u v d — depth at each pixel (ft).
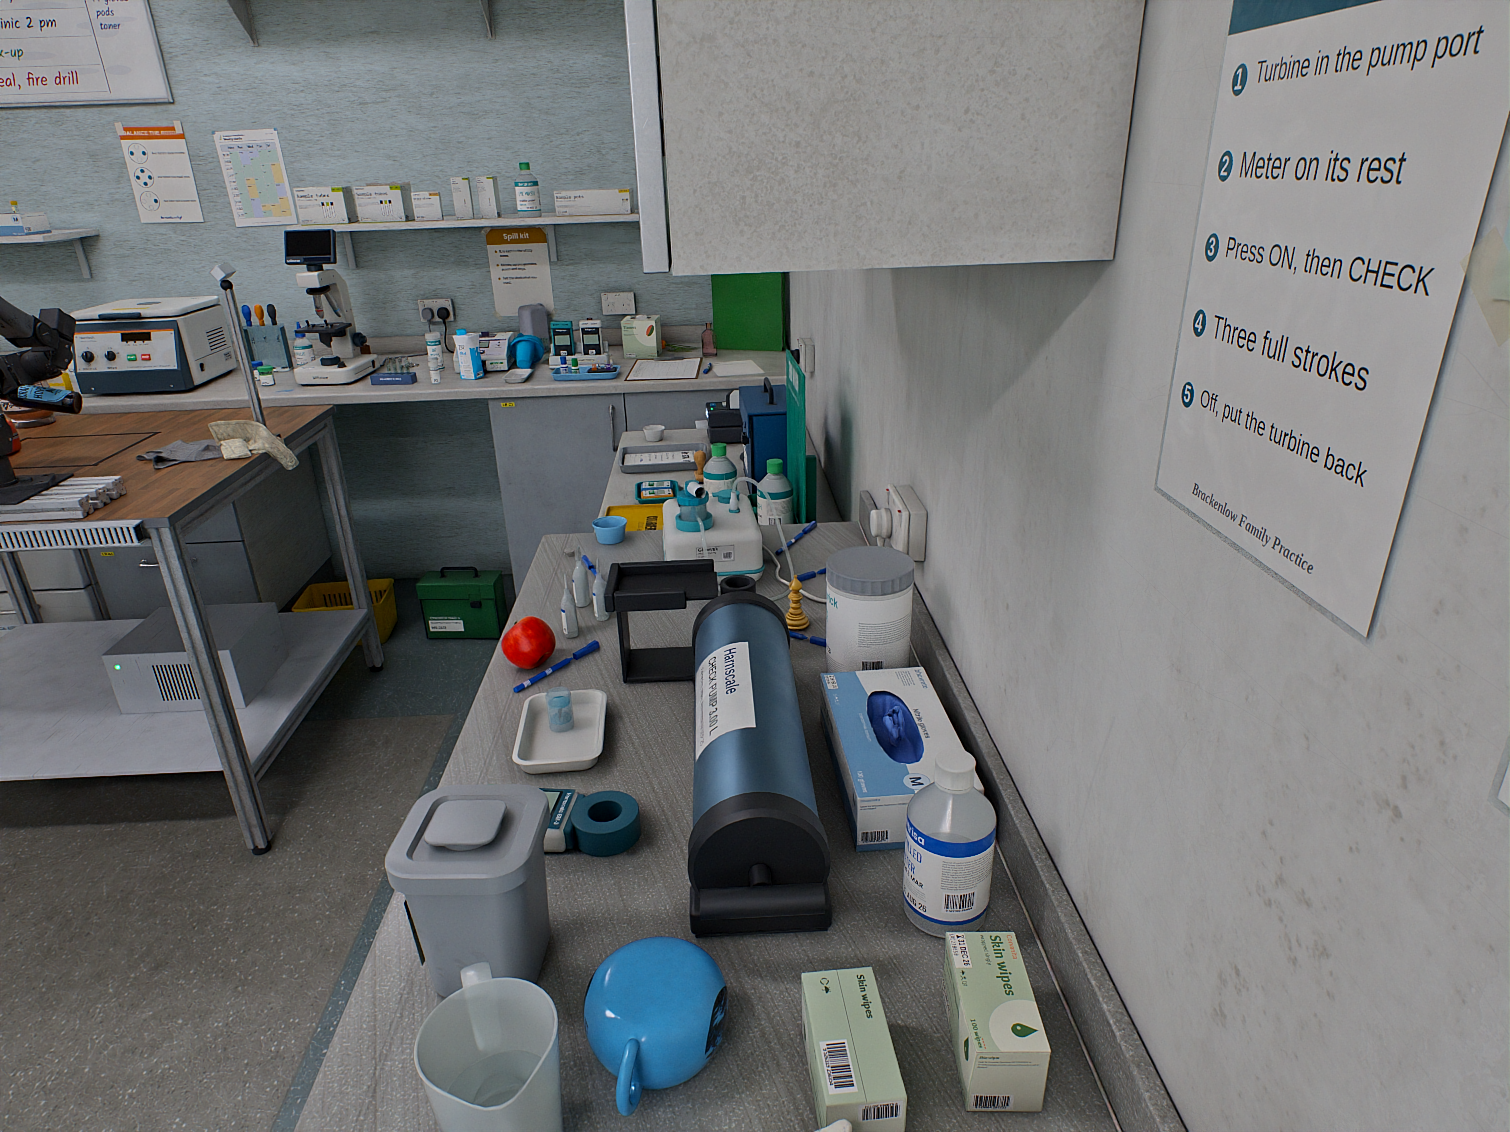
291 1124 5.369
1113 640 2.182
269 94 10.082
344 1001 6.150
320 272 9.412
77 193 10.402
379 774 8.437
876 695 3.486
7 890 7.210
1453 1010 1.193
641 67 1.897
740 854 2.570
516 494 9.864
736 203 2.003
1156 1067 2.055
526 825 2.436
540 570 5.125
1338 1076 1.429
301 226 9.715
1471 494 1.128
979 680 3.348
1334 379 1.358
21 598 9.640
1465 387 1.130
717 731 2.950
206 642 6.749
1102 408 2.186
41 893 7.168
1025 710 2.847
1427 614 1.207
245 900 7.031
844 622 3.688
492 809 2.469
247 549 10.066
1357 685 1.347
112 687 7.947
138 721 7.943
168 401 9.269
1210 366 1.693
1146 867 2.061
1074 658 2.430
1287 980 1.550
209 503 6.869
